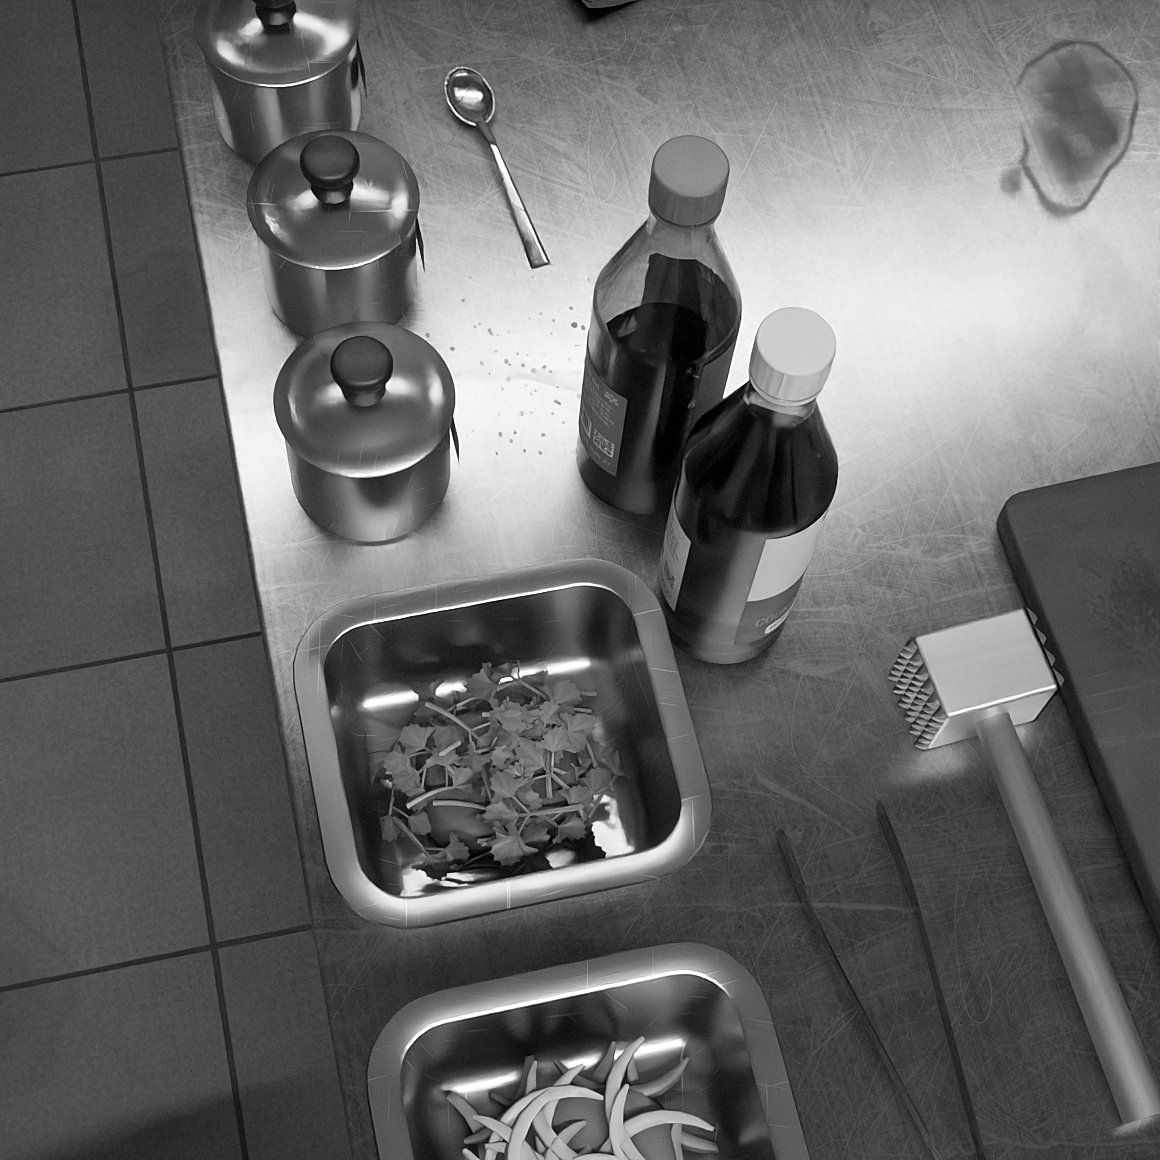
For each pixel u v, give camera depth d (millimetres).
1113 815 935
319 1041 1716
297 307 1009
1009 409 1039
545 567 911
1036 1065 887
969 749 953
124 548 1915
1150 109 1133
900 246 1082
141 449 1965
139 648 1870
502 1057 867
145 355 2012
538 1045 868
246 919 1760
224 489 1949
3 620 1875
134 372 2003
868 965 903
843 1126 870
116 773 1814
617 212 1082
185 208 2095
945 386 1043
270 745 1834
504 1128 833
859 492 1012
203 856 1783
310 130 1055
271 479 998
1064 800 943
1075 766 951
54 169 2109
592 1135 842
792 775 942
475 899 840
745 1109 833
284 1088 1696
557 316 1050
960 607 986
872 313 1061
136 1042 1707
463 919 837
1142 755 936
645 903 910
